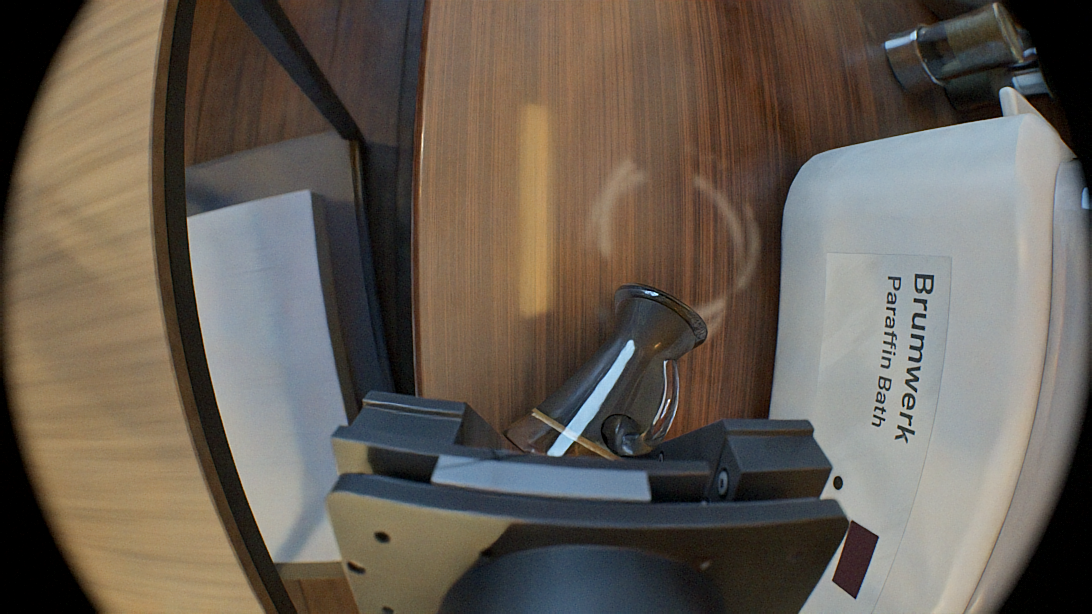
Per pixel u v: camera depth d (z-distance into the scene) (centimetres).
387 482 8.3
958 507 11.7
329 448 79.8
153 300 17.7
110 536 17.3
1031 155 9.8
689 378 24.8
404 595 8.7
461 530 7.9
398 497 8.0
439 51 20.9
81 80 15.1
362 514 8.0
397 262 103.9
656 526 7.7
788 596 8.3
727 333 25.0
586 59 22.3
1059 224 9.7
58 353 16.2
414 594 8.7
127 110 16.3
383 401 11.3
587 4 22.1
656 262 23.9
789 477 9.7
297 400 78.0
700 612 6.9
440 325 22.1
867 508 16.5
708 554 7.9
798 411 22.4
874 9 26.1
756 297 25.2
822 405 20.6
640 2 22.6
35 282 15.5
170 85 18.5
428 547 8.1
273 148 82.4
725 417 25.5
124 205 16.9
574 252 23.0
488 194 22.0
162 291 18.1
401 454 9.4
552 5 21.7
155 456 18.1
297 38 43.7
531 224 22.5
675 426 24.9
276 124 95.2
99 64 15.4
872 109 26.4
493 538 7.9
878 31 26.3
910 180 15.4
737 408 25.6
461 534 8.0
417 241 21.7
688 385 24.8
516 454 9.6
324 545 80.7
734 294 24.9
